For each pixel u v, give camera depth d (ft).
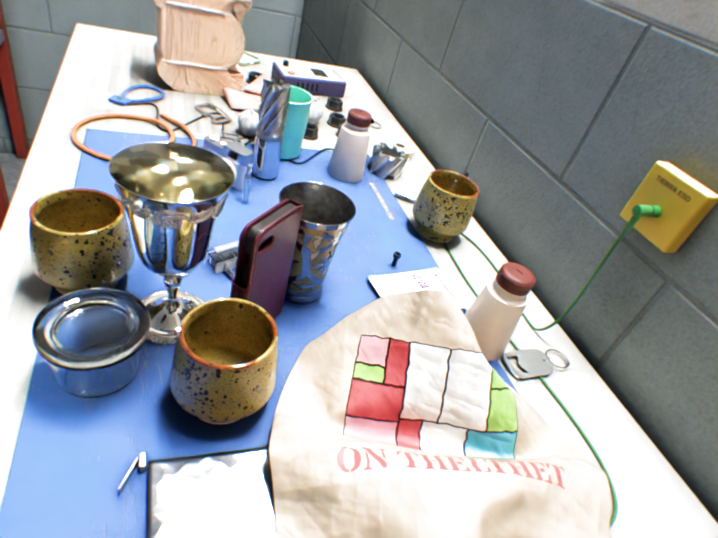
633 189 1.826
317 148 2.873
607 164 1.930
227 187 1.333
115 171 1.251
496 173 2.560
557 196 2.170
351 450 1.235
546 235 2.232
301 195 1.743
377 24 3.938
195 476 1.227
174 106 2.834
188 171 1.421
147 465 1.231
